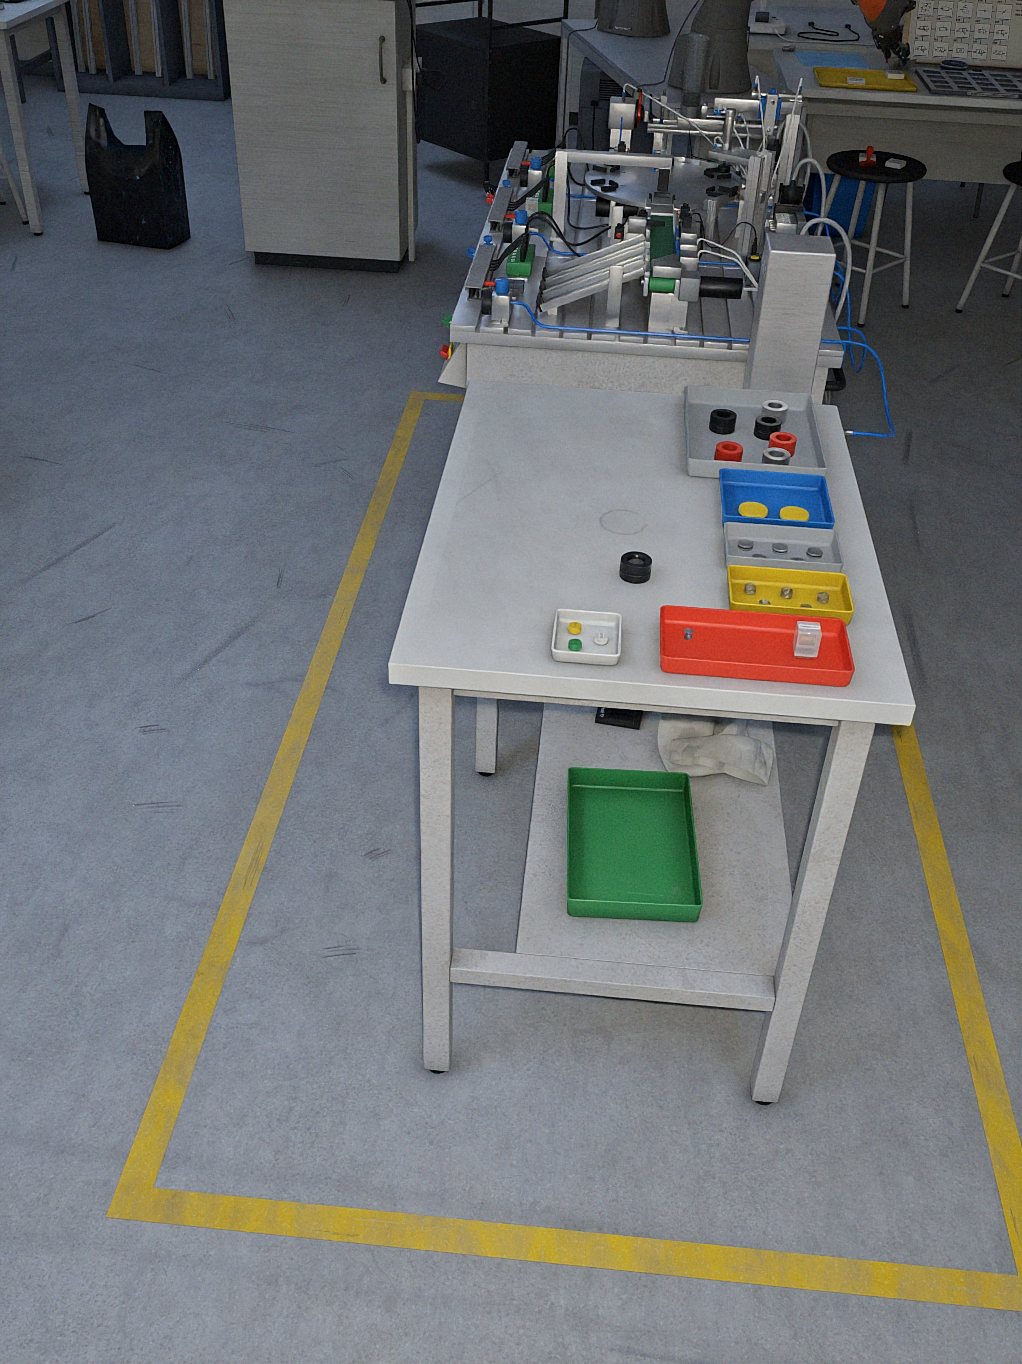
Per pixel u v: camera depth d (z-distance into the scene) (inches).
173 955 84.58
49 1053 78.12
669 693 57.75
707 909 76.16
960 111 192.43
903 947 87.38
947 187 235.63
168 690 107.29
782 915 75.99
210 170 227.84
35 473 136.51
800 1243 70.00
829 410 81.48
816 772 101.76
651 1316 66.50
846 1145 74.96
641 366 91.51
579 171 122.85
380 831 94.65
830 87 162.95
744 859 79.64
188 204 211.88
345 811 96.24
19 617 115.04
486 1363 64.31
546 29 250.70
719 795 84.33
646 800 83.51
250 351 164.39
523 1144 74.27
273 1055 78.57
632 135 210.91
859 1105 77.18
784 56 177.47
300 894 89.33
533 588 63.56
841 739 59.93
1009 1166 74.22
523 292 96.36
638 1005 82.63
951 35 174.40
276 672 109.82
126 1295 66.42
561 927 74.62
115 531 127.55
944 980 85.18
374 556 125.49
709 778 85.66
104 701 105.80
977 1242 70.41
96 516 129.76
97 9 270.56
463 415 79.03
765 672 57.61
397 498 134.93
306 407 151.77
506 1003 82.38
